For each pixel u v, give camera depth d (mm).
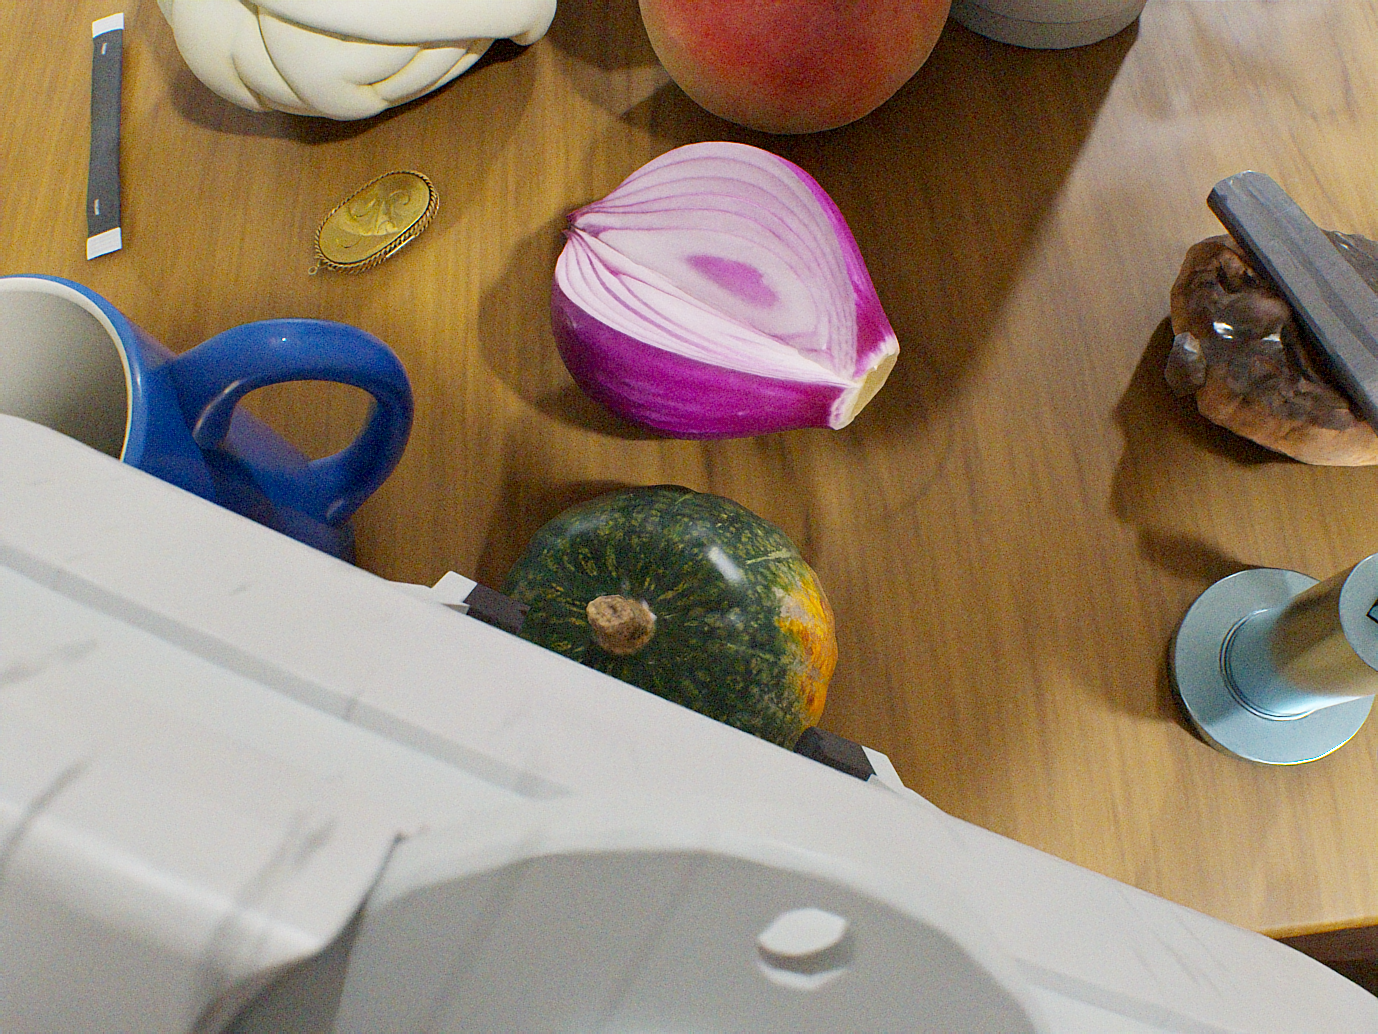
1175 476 246
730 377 207
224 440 193
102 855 54
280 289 288
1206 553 240
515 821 66
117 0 335
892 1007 66
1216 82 276
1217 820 222
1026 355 258
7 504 89
